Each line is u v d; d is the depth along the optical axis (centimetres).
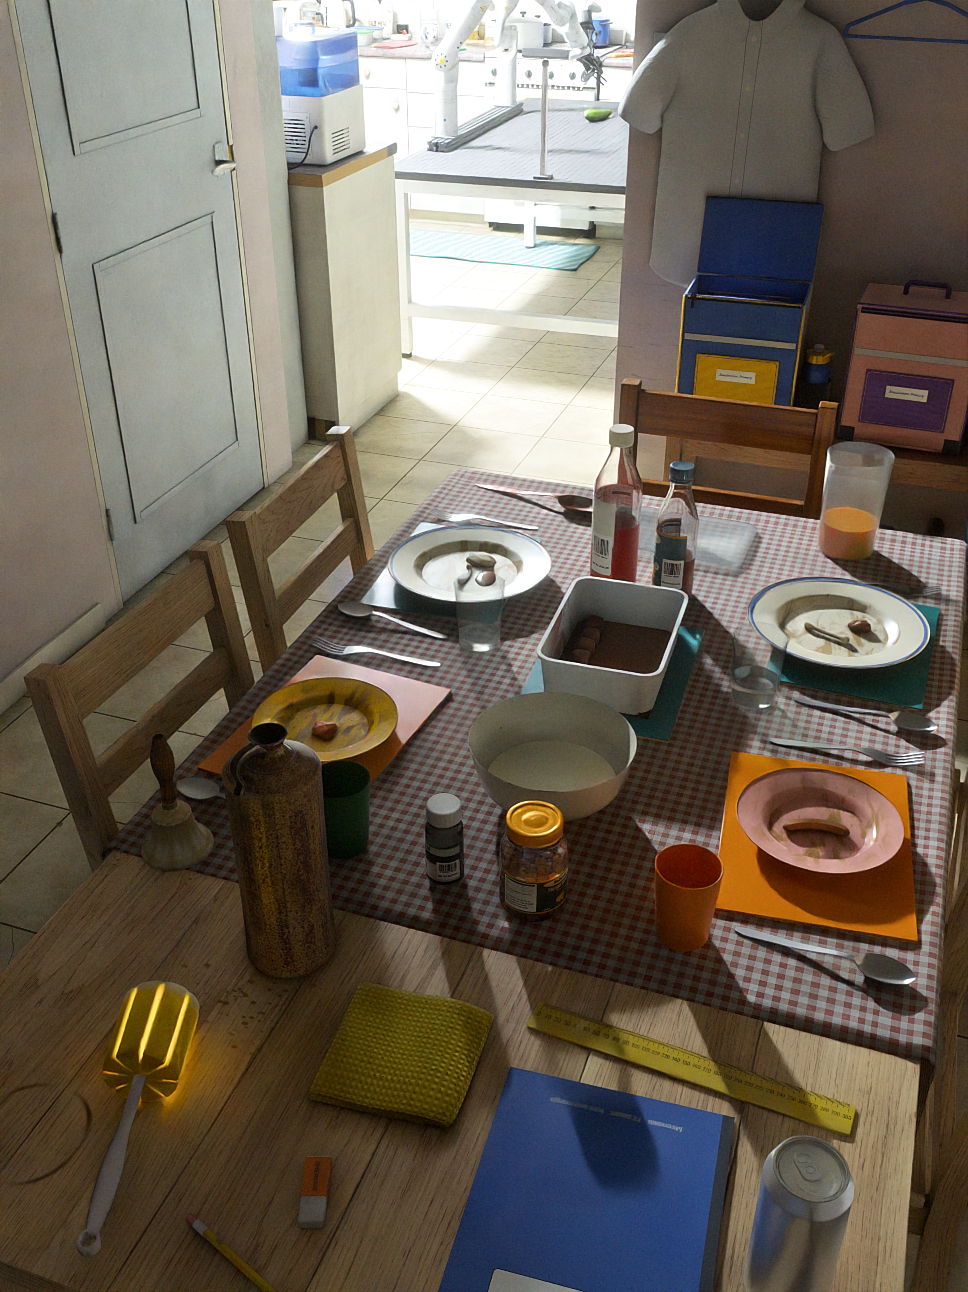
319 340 420.1
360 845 142.6
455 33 486.4
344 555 216.0
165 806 140.3
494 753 154.7
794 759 158.5
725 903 135.8
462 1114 113.6
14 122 269.1
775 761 157.3
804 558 204.5
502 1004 124.5
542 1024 122.0
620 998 125.1
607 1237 102.8
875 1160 109.4
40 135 277.7
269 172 382.8
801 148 310.5
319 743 160.2
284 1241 103.1
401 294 500.1
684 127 317.5
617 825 147.7
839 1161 92.0
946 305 301.5
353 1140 111.3
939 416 309.8
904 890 137.4
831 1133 111.7
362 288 432.1
